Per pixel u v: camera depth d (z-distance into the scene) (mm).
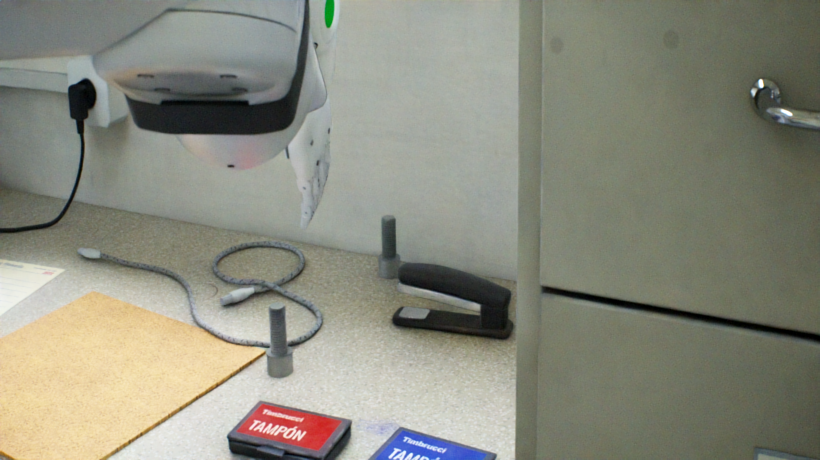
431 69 1475
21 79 1790
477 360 1284
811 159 697
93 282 1505
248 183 1652
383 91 1515
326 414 1146
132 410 1185
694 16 709
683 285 757
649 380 785
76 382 1242
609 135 755
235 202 1671
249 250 1595
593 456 820
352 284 1482
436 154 1502
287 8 486
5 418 1170
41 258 1585
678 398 778
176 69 466
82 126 1680
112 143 1754
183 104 530
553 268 798
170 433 1152
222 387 1239
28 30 446
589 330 797
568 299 799
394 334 1348
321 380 1250
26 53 462
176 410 1187
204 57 458
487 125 1459
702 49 712
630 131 748
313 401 1208
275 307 1246
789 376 738
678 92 726
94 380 1245
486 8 1419
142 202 1754
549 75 764
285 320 1252
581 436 820
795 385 737
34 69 1793
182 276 1517
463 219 1508
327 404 1202
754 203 721
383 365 1279
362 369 1271
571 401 817
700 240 744
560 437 828
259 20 469
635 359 786
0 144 1871
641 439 799
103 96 1678
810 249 711
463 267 1525
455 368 1268
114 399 1206
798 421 742
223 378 1248
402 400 1206
